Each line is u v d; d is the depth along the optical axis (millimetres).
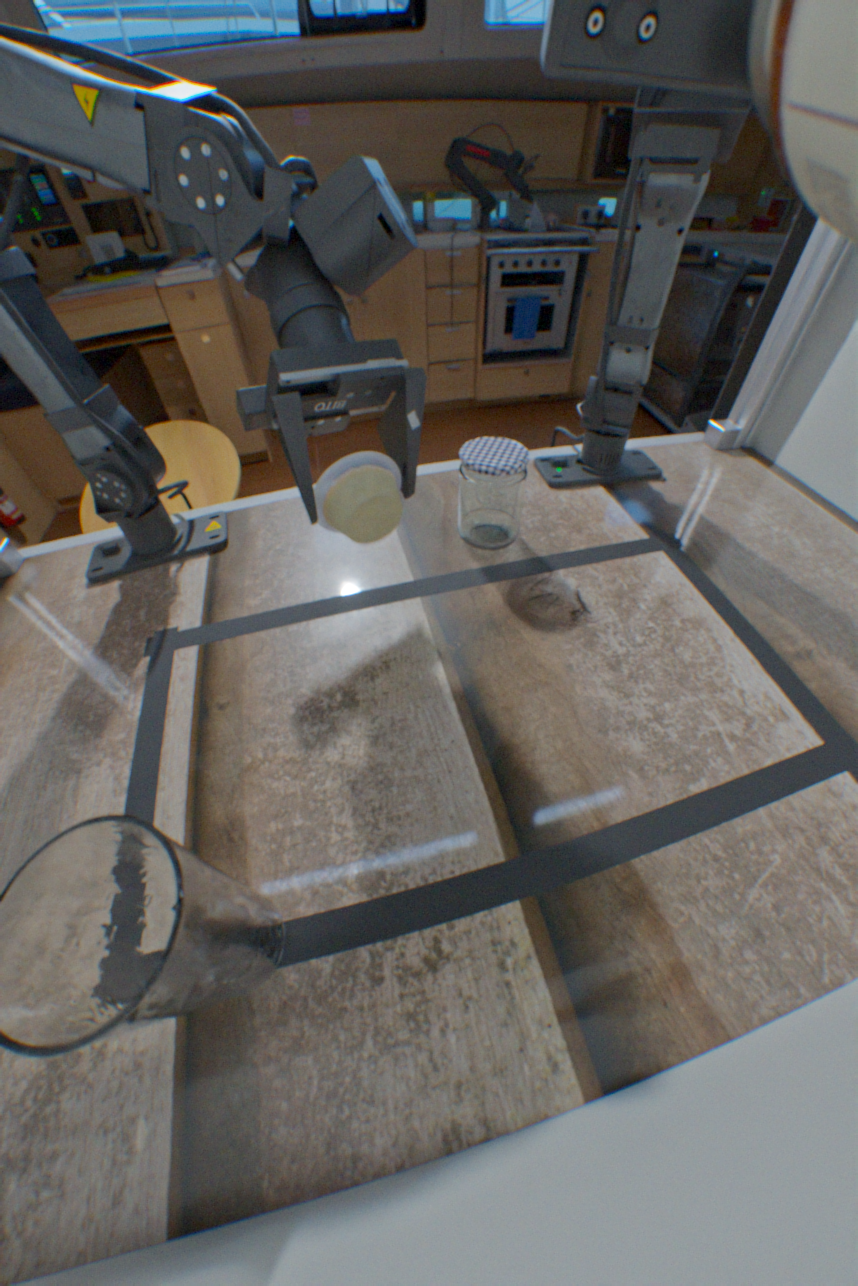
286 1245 157
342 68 1567
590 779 333
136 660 422
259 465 2264
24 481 1887
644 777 331
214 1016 241
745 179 2247
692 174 313
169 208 251
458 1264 123
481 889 286
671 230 352
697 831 302
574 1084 217
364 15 1442
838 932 254
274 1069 225
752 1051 202
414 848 306
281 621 448
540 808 321
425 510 563
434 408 2595
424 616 446
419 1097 216
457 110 1822
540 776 337
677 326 2014
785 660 396
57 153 231
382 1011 243
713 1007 235
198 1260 160
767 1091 162
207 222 251
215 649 428
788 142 64
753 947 253
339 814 323
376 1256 137
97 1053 228
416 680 398
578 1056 225
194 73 1494
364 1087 220
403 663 410
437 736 362
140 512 470
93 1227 183
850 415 515
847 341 494
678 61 128
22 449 1824
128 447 399
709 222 2282
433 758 350
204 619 455
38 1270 173
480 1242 130
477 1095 216
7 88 207
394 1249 138
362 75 1623
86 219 1873
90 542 558
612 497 576
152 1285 149
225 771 346
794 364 567
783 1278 85
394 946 266
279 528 552
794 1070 169
